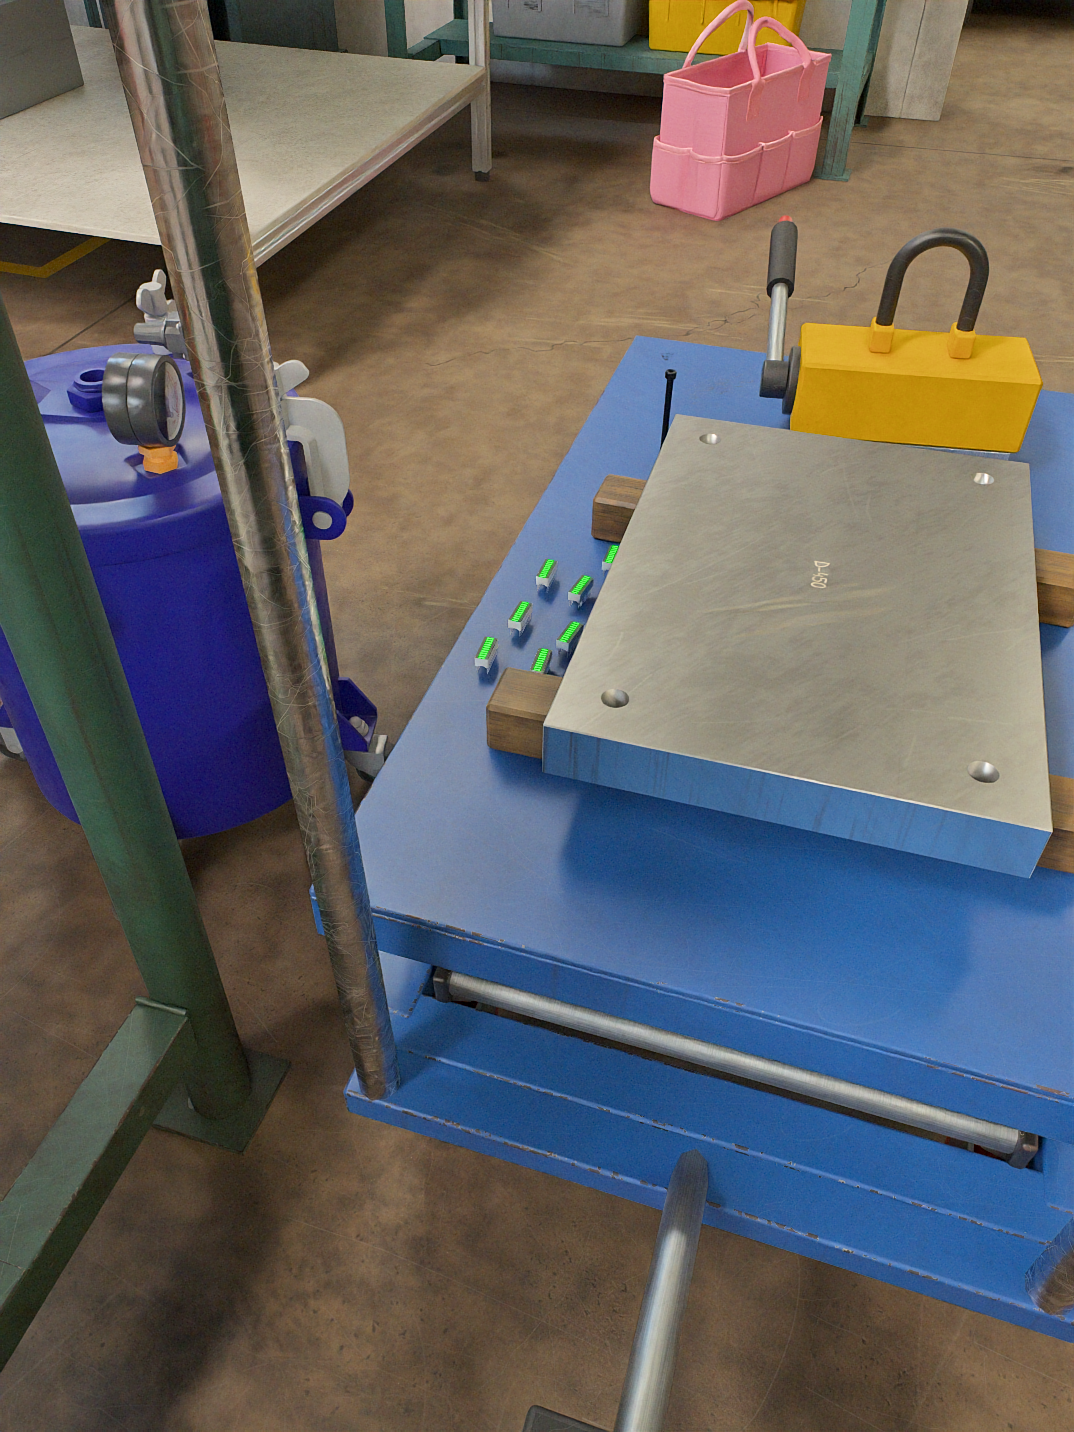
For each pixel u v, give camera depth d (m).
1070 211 2.416
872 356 0.971
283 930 0.993
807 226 2.344
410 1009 0.734
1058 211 2.416
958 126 2.887
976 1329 0.759
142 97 0.295
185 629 0.854
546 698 0.717
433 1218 0.807
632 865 0.666
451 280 2.111
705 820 0.693
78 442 0.831
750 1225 0.645
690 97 2.253
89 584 0.541
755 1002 0.596
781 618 0.717
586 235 2.295
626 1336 0.752
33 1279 0.635
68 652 0.545
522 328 1.955
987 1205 0.646
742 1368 0.739
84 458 0.817
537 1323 0.757
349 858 0.528
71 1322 0.756
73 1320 0.757
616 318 1.991
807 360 0.964
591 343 1.912
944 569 0.759
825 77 2.431
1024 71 3.300
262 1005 0.936
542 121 2.899
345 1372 0.734
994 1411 0.723
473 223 2.339
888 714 0.649
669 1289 0.566
